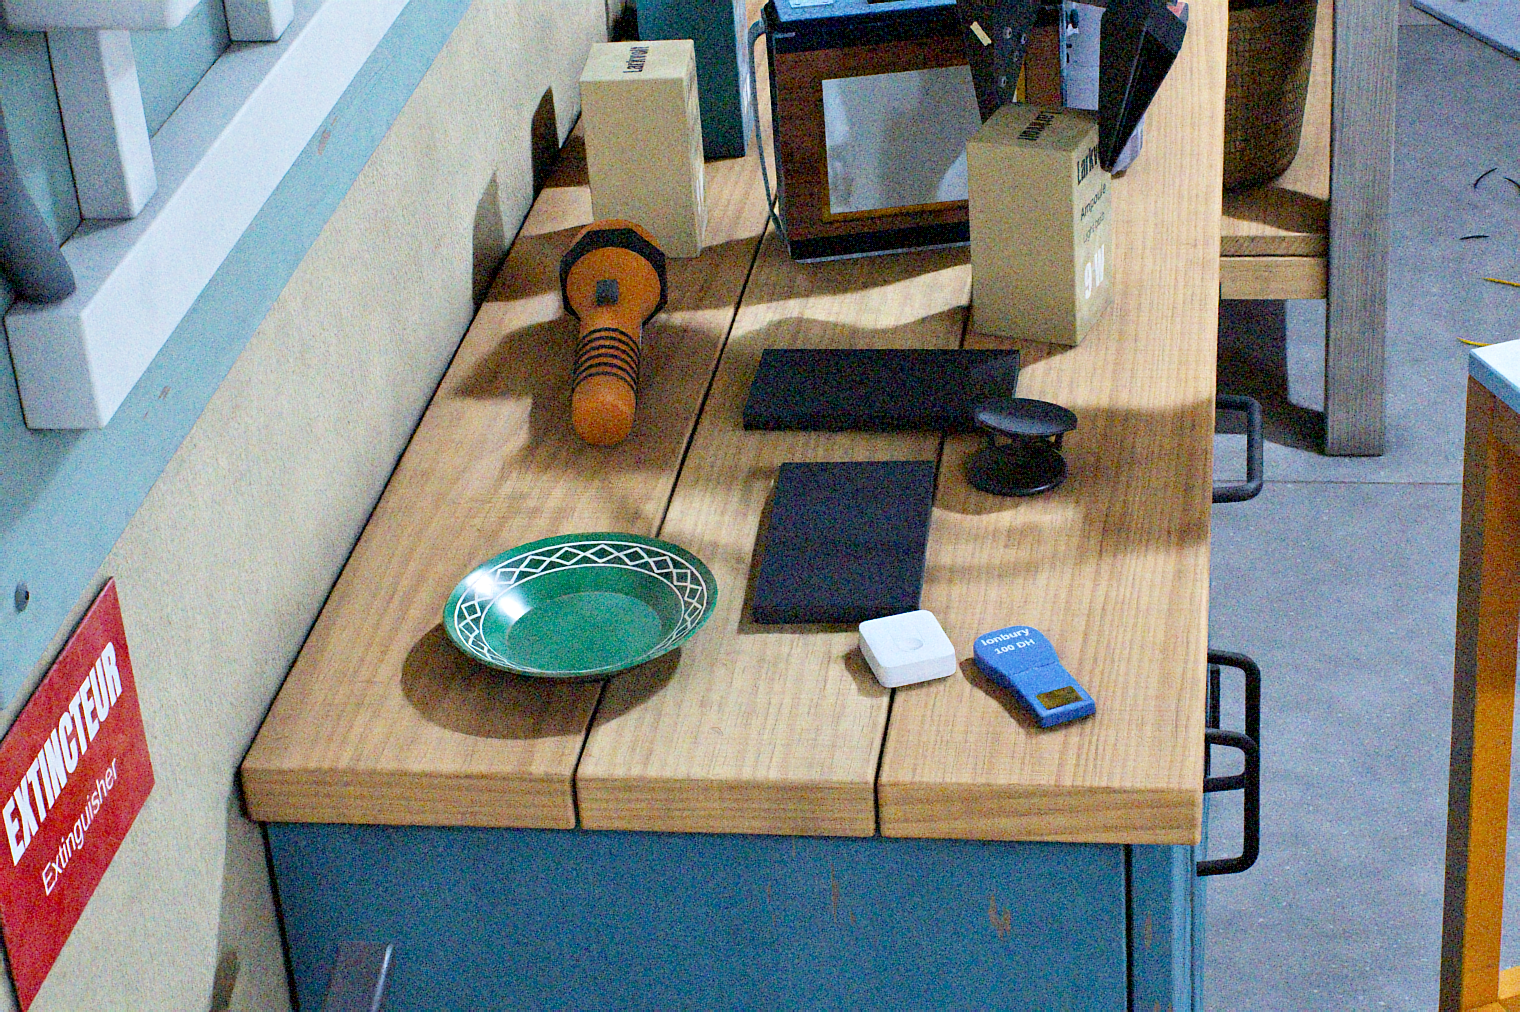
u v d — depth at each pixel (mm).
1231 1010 2313
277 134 1254
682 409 1627
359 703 1389
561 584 1454
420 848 1382
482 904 1393
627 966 1399
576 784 1328
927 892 1355
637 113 1756
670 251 1797
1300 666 2730
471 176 1760
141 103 1124
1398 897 2423
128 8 1014
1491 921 1953
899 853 1347
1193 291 1714
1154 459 1544
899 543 1464
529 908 1390
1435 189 3636
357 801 1348
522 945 1401
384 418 1586
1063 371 1637
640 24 1893
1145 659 1378
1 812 1097
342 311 1511
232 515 1350
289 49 1272
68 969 1170
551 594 1450
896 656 1371
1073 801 1296
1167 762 1305
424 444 1611
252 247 1315
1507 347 1778
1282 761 2600
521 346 1708
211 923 1328
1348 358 3013
